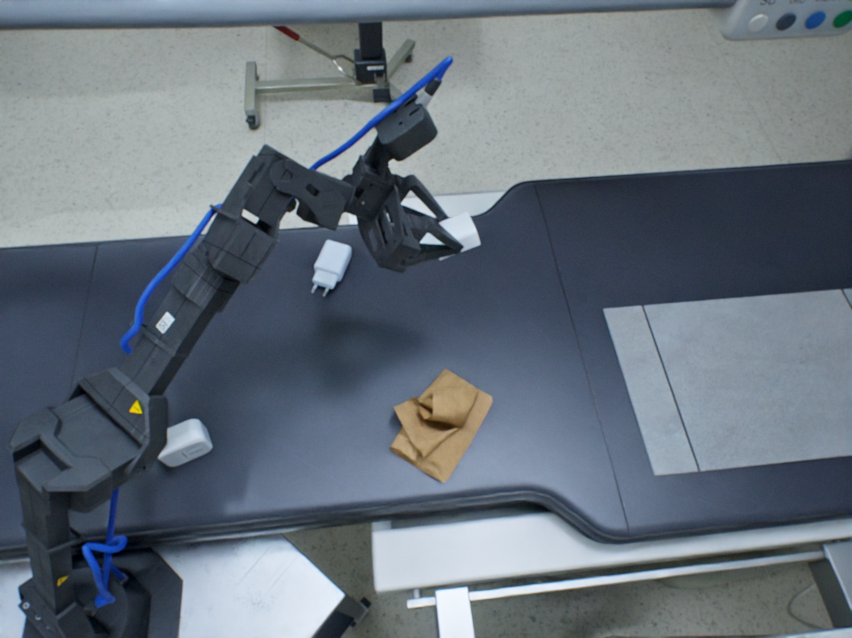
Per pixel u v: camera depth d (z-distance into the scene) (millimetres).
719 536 792
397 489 754
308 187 546
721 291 916
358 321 870
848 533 800
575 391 826
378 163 539
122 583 740
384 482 757
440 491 755
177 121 2269
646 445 788
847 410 822
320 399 809
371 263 920
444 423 789
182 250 530
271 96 2352
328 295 890
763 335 876
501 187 2158
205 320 532
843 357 863
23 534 714
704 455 784
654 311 891
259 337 853
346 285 900
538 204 990
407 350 849
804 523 768
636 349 858
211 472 756
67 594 622
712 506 756
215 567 830
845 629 761
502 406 812
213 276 515
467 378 831
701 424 805
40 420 516
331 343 851
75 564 818
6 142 2188
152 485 746
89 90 2335
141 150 2190
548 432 796
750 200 1008
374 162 539
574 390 827
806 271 939
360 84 2229
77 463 498
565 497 758
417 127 497
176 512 732
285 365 832
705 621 1482
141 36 2504
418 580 754
